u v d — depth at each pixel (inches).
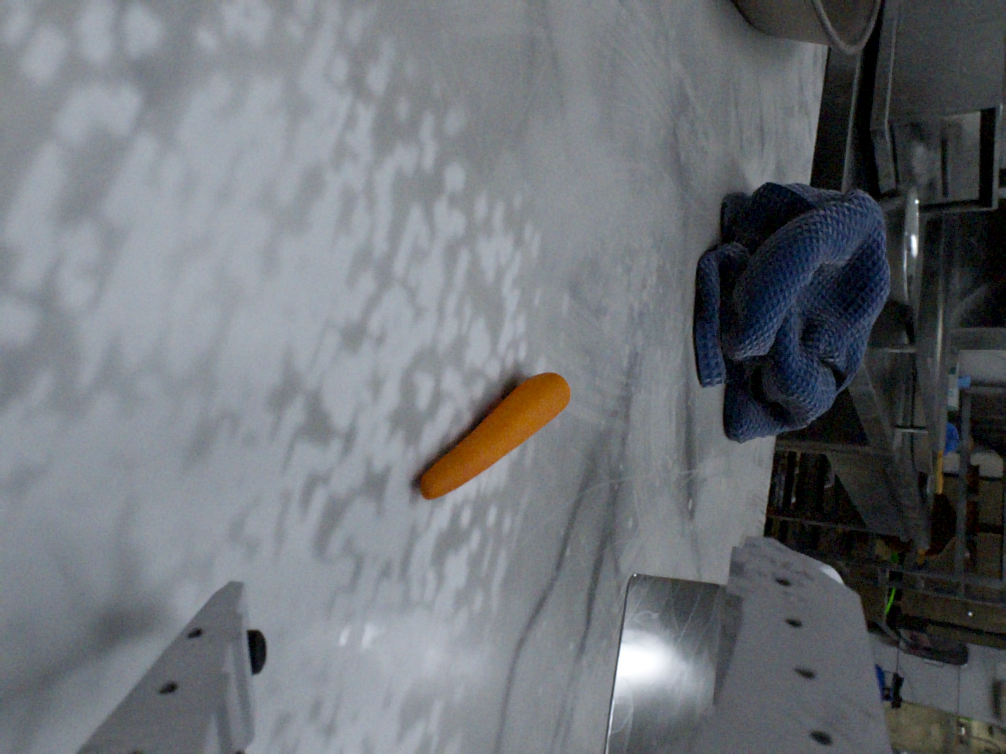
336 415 5.20
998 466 126.72
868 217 11.69
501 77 6.82
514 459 7.24
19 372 3.52
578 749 8.63
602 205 8.68
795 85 16.66
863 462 66.75
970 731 265.83
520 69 7.09
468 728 6.73
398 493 5.78
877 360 45.91
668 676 10.97
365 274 5.39
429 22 5.94
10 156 3.46
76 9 3.68
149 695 2.99
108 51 3.79
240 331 4.51
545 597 7.85
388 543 5.70
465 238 6.44
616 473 9.27
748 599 3.61
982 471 133.37
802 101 17.31
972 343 58.68
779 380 12.00
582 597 8.59
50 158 3.58
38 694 3.64
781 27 12.92
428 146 5.95
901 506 78.86
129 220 3.93
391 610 5.79
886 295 12.55
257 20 4.54
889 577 137.84
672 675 11.12
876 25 40.10
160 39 4.05
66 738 3.74
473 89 6.46
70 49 3.66
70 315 3.70
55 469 3.64
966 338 58.13
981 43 33.98
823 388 12.54
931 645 151.22
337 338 5.21
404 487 5.84
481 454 6.17
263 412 4.68
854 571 138.90
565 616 8.25
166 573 4.16
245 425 4.57
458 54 6.27
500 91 6.82
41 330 3.59
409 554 5.95
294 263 4.84
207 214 4.29
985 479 137.43
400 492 5.80
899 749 118.26
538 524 7.68
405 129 5.74
